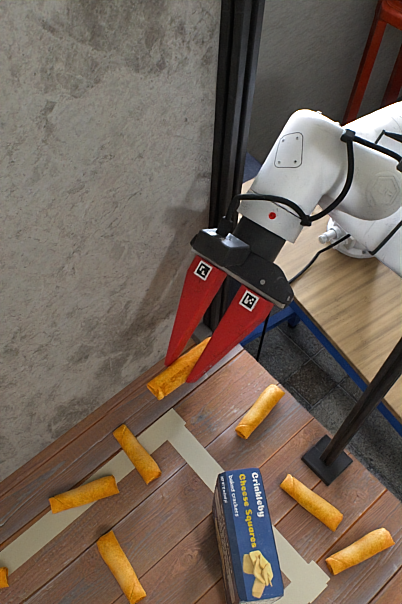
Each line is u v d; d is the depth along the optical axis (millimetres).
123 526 909
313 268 1153
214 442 982
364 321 1095
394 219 768
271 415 1010
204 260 689
